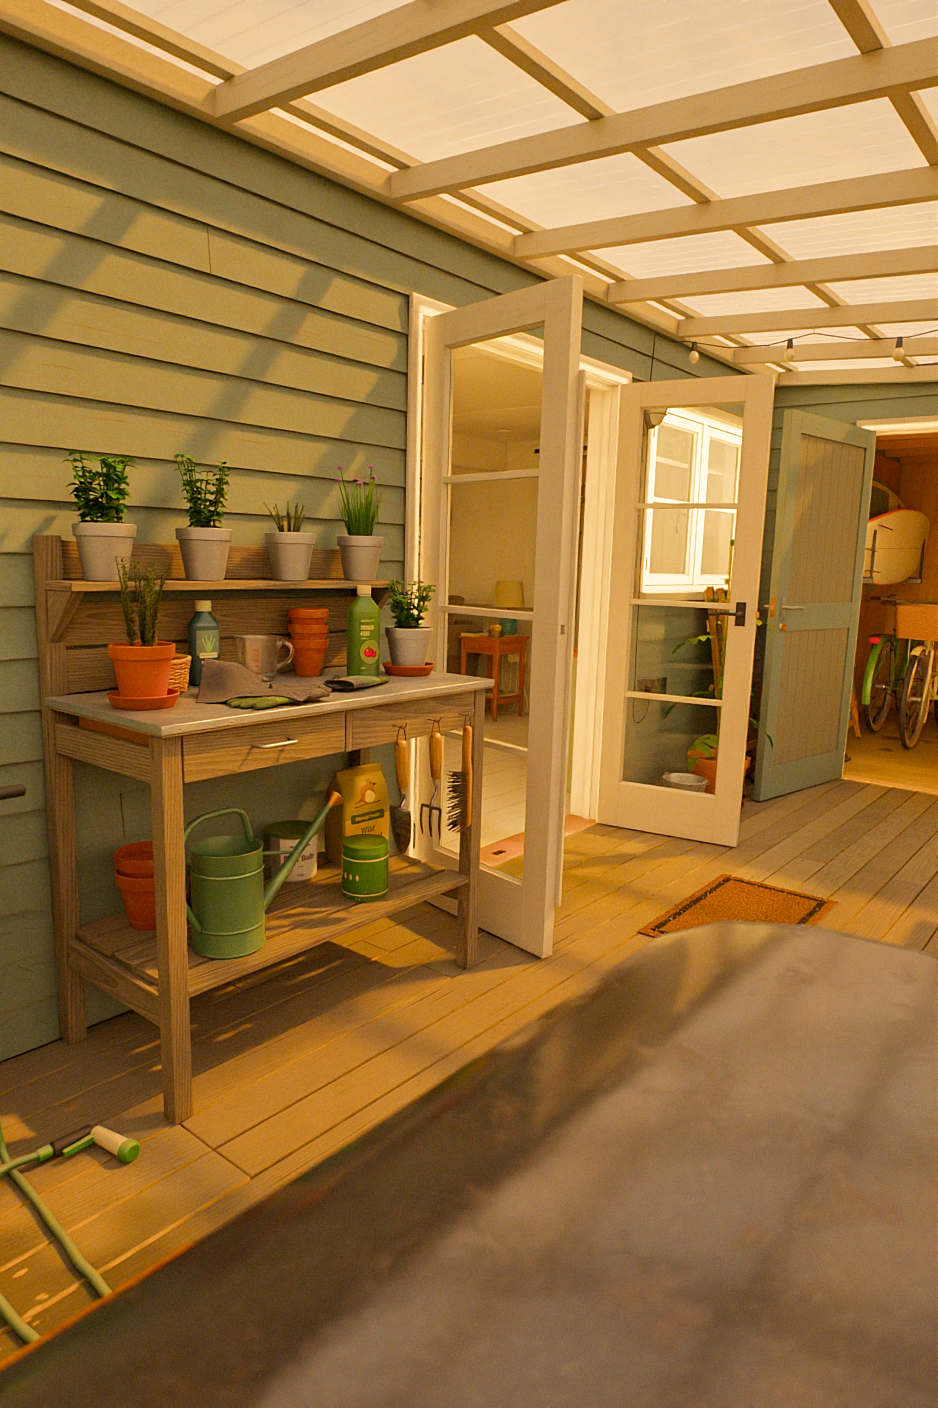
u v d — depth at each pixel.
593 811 4.108
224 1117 1.861
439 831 2.296
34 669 1.992
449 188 2.445
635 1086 0.239
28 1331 1.303
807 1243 0.180
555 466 2.424
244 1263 0.185
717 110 1.931
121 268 2.023
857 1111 0.226
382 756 2.922
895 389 4.674
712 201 2.574
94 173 1.940
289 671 2.564
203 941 1.967
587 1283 0.170
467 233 2.836
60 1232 1.503
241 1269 0.183
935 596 7.433
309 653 2.385
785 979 0.302
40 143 1.845
